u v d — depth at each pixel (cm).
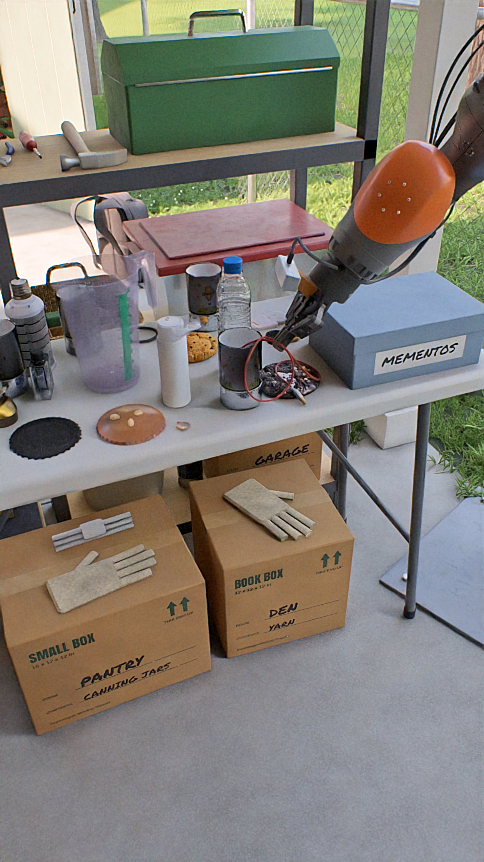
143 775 142.0
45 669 138.9
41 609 138.6
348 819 134.0
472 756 143.7
